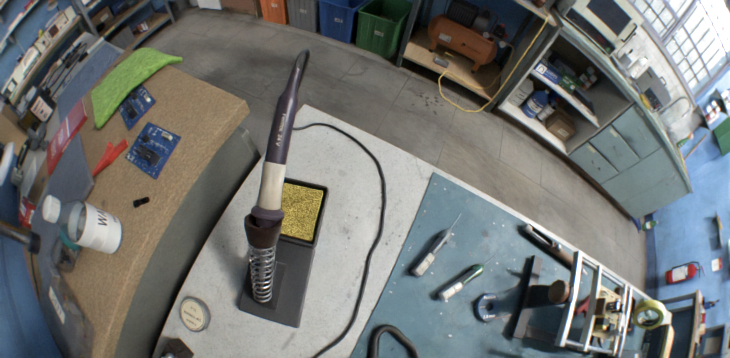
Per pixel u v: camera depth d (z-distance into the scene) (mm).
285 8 1582
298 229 293
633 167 1043
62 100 244
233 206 309
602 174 1304
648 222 1355
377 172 365
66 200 158
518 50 1426
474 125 1496
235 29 1661
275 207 199
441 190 365
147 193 216
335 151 370
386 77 1563
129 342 165
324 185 344
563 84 1122
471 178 1312
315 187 326
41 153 174
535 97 1350
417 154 1325
